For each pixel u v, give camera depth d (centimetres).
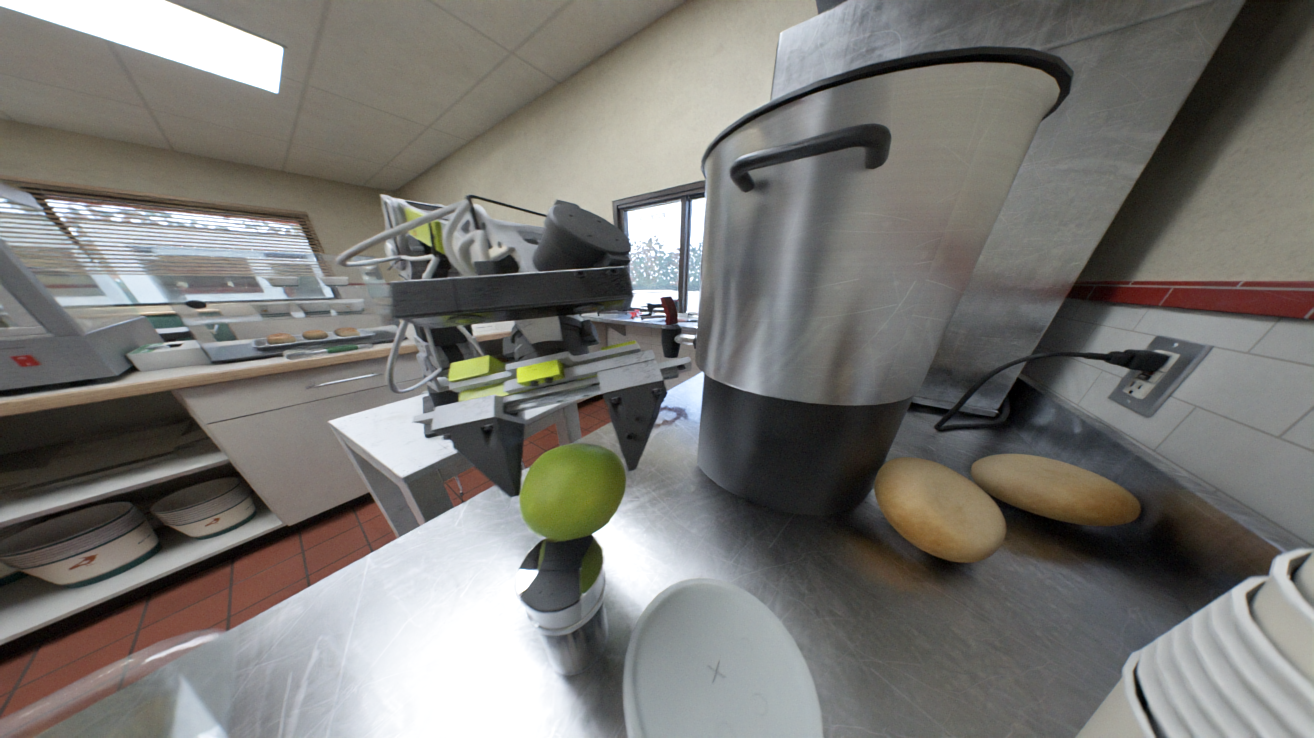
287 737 16.2
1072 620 21.6
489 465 17.7
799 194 20.2
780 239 21.9
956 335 51.1
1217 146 34.4
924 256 19.7
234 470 131.8
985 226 20.2
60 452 91.6
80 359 70.0
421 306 14.1
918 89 16.2
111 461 87.0
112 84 166.0
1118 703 8.9
